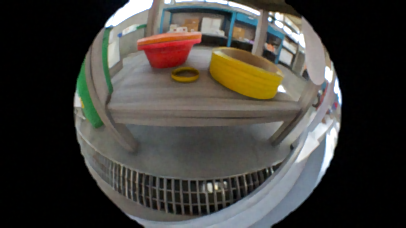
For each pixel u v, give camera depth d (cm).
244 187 24.8
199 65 29.5
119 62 70.2
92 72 6.7
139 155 27.6
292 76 143.4
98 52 6.2
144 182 21.6
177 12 129.6
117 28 98.2
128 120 17.5
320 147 11.1
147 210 12.8
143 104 15.5
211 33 139.7
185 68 25.1
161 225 5.1
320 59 5.9
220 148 34.8
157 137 34.3
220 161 31.2
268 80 17.0
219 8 98.2
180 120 19.0
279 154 33.3
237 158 32.4
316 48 5.3
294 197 5.6
